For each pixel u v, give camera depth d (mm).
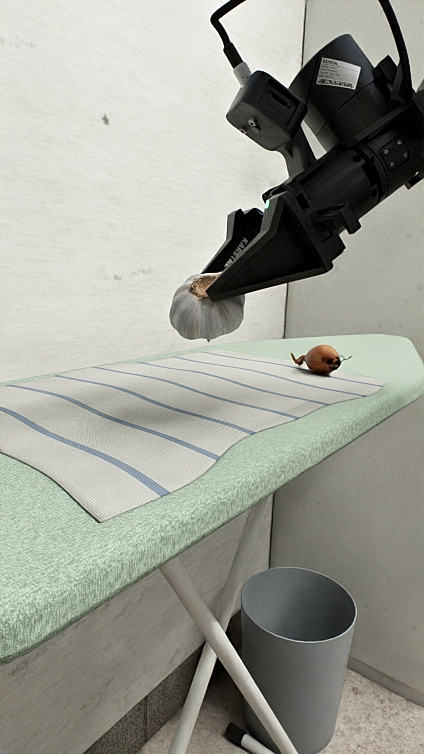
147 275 856
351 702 1198
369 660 1253
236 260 348
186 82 858
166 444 368
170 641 1082
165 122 834
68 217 715
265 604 1209
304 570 1207
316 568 1307
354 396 524
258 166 1064
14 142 635
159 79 809
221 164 966
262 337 1186
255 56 997
